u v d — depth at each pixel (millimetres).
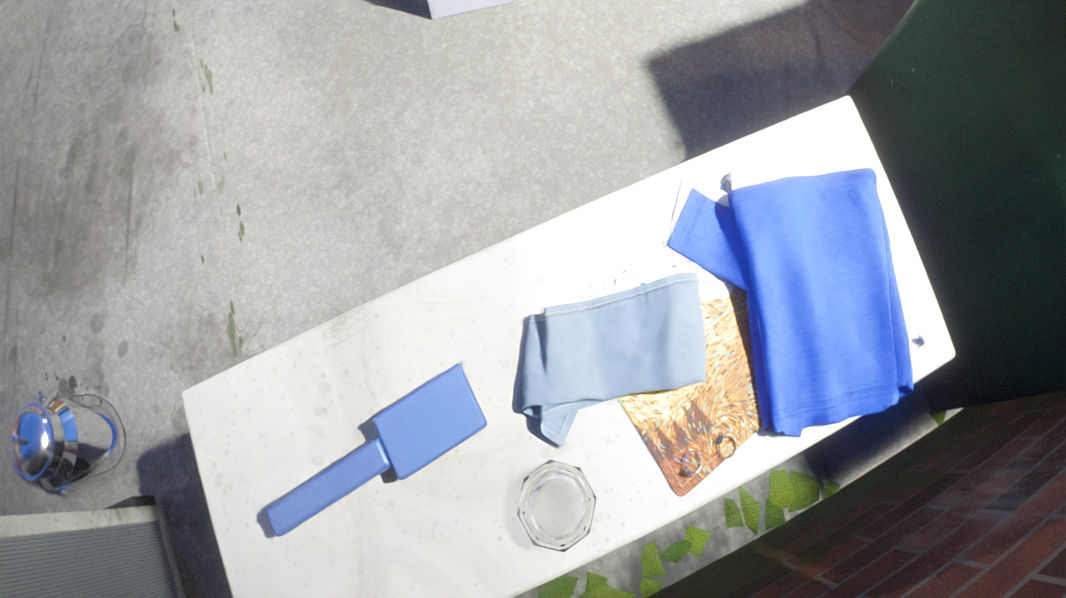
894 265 632
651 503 608
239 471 605
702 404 624
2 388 1284
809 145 663
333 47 1454
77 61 1454
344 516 600
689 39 1468
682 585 1198
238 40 1459
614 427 621
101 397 1253
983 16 767
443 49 1454
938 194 1006
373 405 621
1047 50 674
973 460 966
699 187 664
